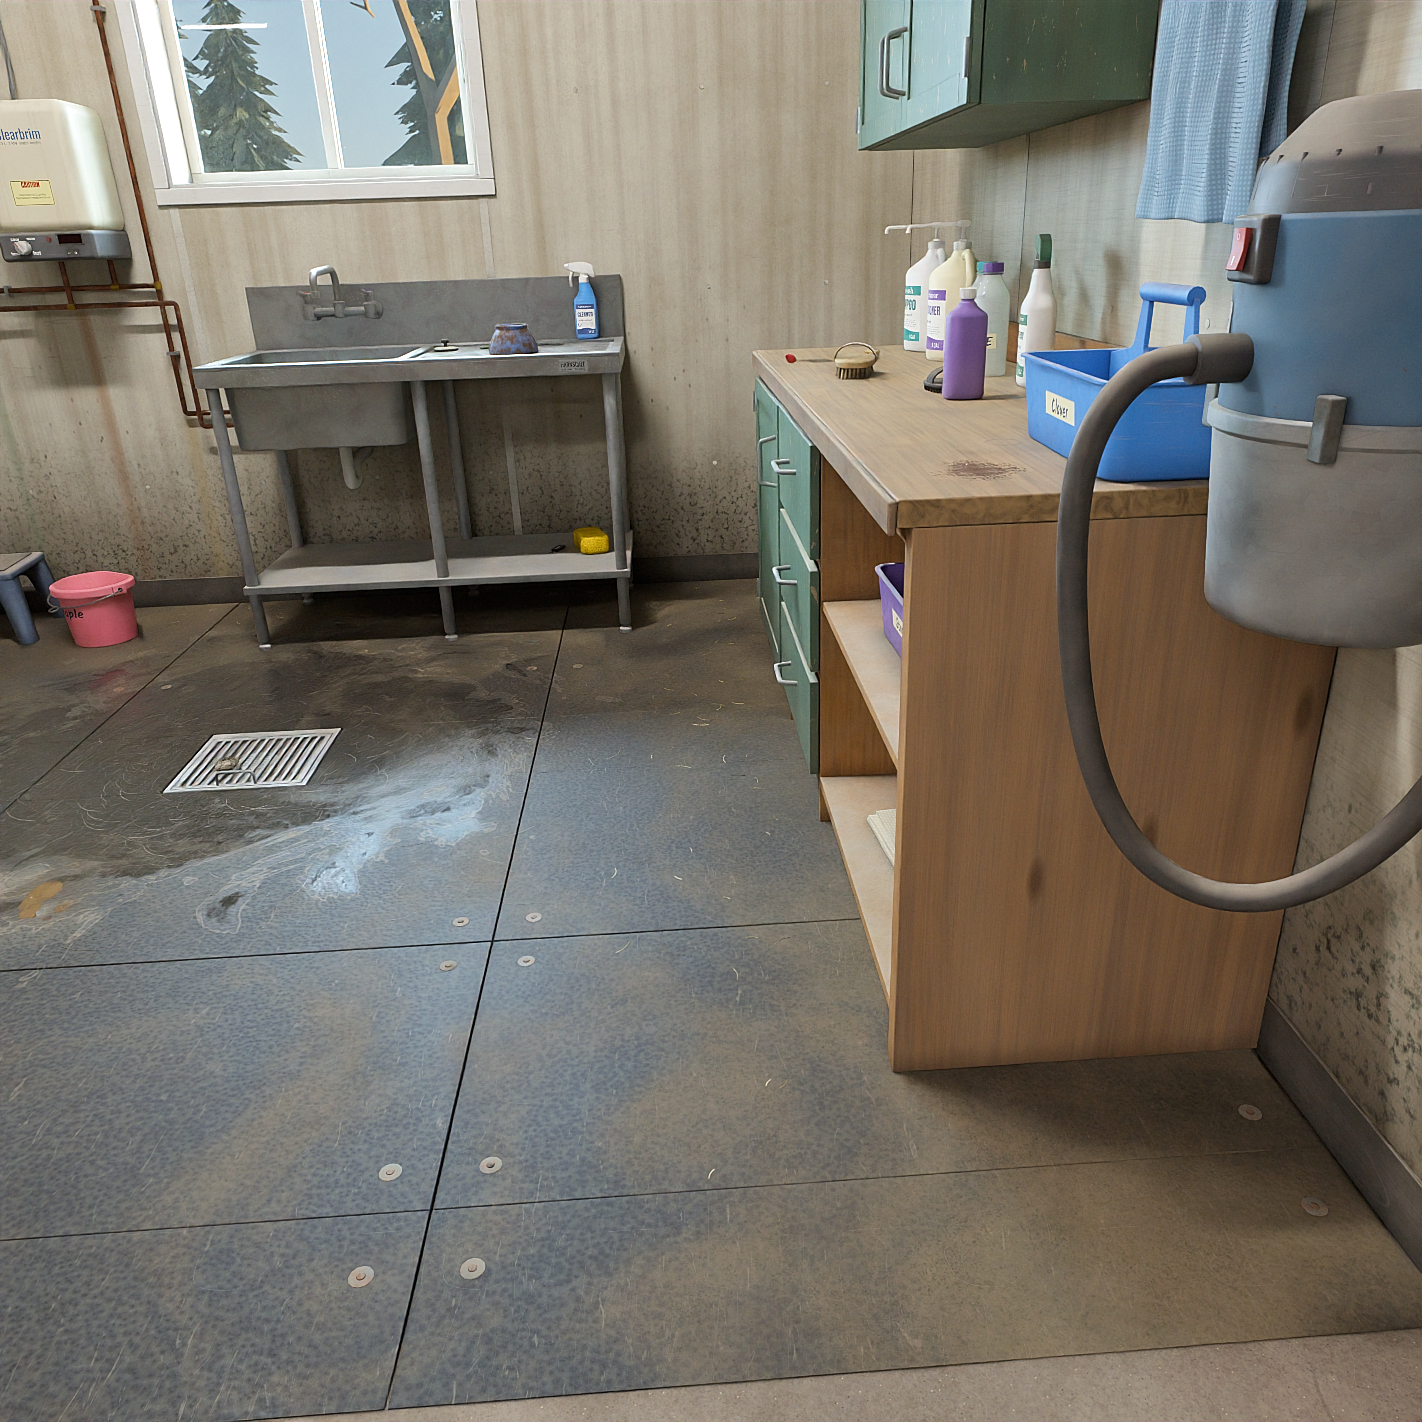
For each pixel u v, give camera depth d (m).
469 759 2.784
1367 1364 1.243
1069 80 1.906
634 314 3.798
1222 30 1.501
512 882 2.240
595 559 3.690
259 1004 1.902
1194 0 1.547
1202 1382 1.230
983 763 1.495
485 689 3.221
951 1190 1.487
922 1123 1.600
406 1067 1.744
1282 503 1.079
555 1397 1.239
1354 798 1.447
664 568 4.153
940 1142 1.566
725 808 2.502
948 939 1.605
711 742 2.833
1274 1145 1.541
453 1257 1.413
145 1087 1.720
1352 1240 1.394
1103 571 1.397
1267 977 1.668
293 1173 1.550
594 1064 1.737
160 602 4.087
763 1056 1.741
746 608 3.847
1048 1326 1.298
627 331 3.818
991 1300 1.332
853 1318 1.316
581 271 3.654
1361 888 1.442
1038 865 1.565
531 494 4.019
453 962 1.994
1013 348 2.669
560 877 2.252
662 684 3.213
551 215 3.661
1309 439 1.034
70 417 3.819
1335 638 1.101
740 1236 1.429
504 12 3.428
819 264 3.771
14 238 3.355
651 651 3.474
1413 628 1.085
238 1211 1.492
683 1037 1.789
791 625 2.642
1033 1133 1.576
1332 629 1.097
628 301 3.780
